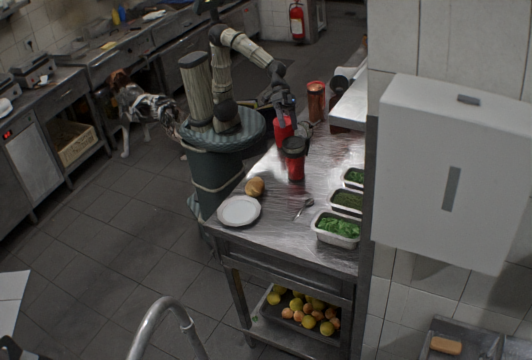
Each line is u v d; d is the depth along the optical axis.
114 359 2.108
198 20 4.098
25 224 3.034
